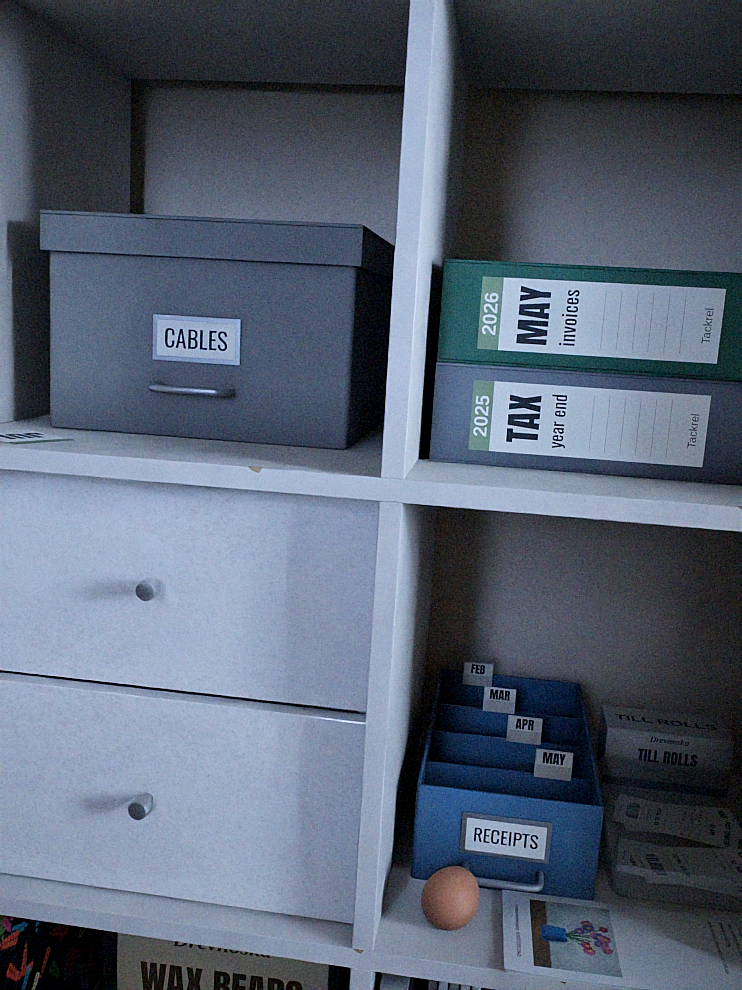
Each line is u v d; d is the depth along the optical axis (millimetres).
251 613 695
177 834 726
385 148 1002
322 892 717
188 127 1029
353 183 1014
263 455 696
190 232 730
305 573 684
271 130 1016
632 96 959
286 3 719
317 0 708
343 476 632
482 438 707
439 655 1092
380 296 866
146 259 743
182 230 730
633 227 980
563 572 1054
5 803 744
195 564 695
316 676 696
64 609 717
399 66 878
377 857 677
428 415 786
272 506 678
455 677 1028
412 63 580
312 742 696
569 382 691
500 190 993
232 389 745
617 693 1069
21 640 726
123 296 751
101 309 756
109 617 712
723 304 663
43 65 807
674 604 1042
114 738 719
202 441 751
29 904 727
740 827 891
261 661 701
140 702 711
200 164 1034
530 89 971
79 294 756
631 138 966
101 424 772
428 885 718
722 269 975
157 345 752
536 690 1017
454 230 915
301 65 895
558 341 686
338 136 1007
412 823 872
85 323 759
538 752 819
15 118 770
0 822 747
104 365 763
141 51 879
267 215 1033
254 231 723
